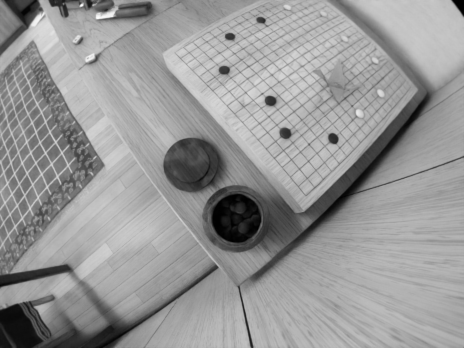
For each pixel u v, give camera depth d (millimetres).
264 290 407
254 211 474
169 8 616
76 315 1176
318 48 513
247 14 532
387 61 510
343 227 386
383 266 196
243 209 460
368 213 344
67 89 1417
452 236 135
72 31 618
